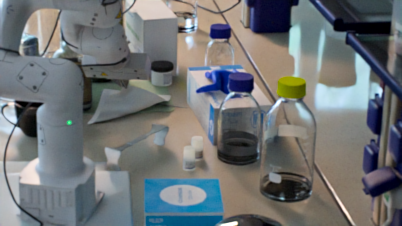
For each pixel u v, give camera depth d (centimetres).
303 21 308.1
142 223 189.7
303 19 310.0
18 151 217.8
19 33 191.8
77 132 188.0
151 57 258.7
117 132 228.2
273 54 279.6
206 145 222.8
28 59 185.3
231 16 311.3
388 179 176.8
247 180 207.3
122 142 223.3
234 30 298.6
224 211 194.8
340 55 280.0
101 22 209.5
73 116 186.0
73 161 189.1
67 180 187.9
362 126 234.5
